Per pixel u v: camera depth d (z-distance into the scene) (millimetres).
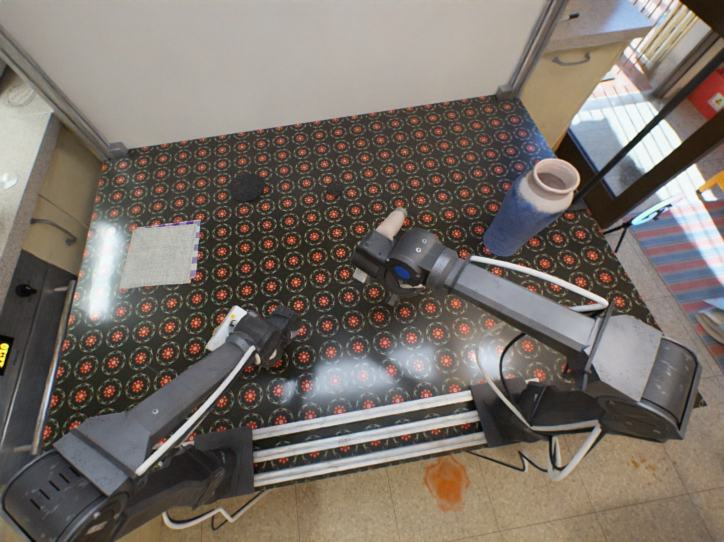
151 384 748
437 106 1116
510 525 1227
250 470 642
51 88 845
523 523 1228
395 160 1016
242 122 1066
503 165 990
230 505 1290
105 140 1031
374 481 1306
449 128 1068
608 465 1298
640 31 1092
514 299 339
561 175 662
